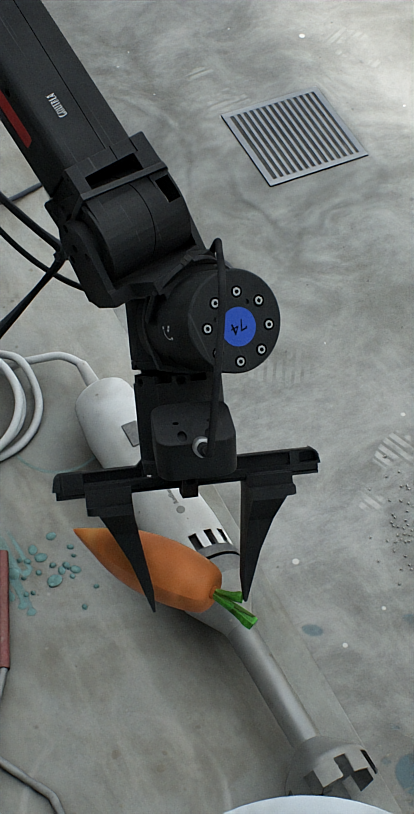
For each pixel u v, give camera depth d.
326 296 2.438
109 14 2.843
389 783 1.940
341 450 2.255
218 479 0.937
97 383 1.169
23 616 1.107
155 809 1.022
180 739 1.053
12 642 1.094
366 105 2.718
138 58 2.770
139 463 0.929
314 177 2.602
